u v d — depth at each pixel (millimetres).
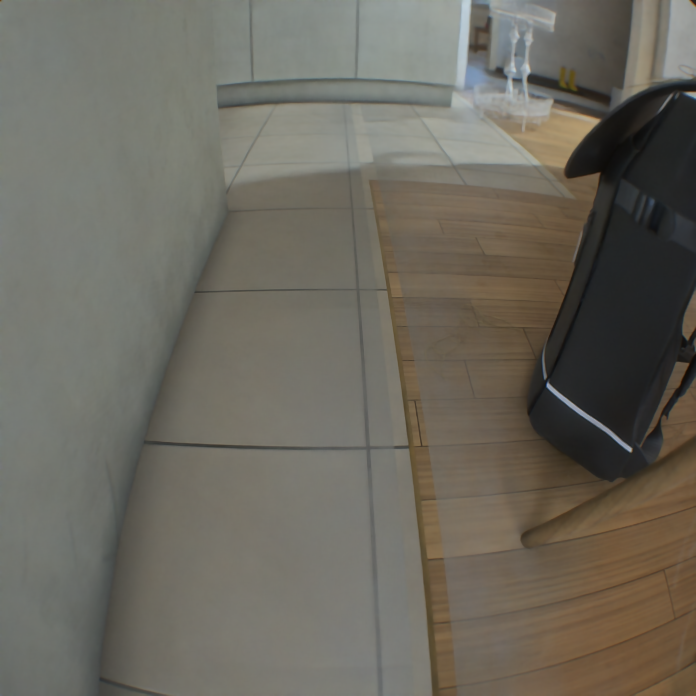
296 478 476
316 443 510
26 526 245
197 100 631
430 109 1727
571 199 1071
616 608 343
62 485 308
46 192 276
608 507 294
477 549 413
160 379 564
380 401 556
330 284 731
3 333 239
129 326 465
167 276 584
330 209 933
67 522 306
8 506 228
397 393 566
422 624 357
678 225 257
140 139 444
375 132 1392
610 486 456
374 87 1742
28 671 188
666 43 932
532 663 315
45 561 260
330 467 487
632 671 283
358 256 795
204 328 650
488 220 925
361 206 946
